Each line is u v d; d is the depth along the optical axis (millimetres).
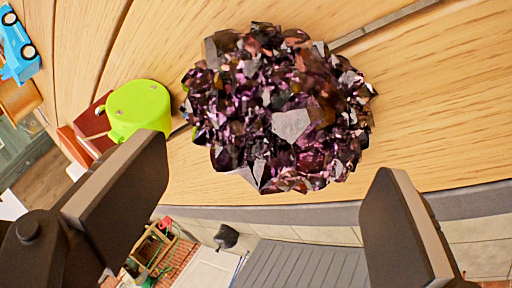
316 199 164
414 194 52
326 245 1709
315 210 173
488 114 69
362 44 86
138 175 58
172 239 4435
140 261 4025
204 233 3151
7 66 258
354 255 1455
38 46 273
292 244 1905
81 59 218
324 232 1601
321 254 1639
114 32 165
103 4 146
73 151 509
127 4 140
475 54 61
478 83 66
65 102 353
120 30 155
